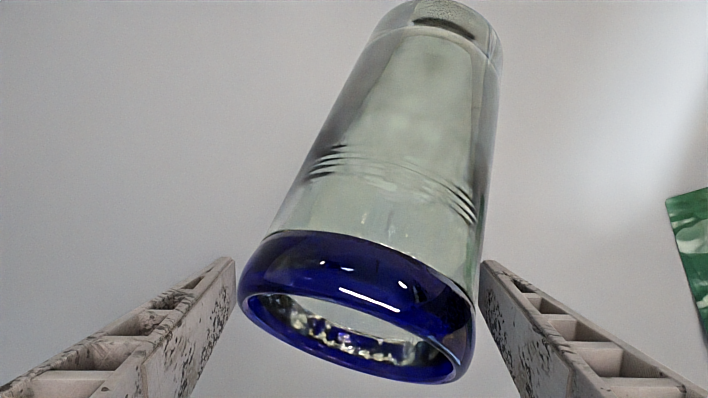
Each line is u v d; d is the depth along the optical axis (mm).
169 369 111
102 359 107
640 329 530
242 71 489
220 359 489
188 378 124
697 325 536
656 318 532
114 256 479
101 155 477
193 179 486
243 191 490
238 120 489
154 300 129
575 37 521
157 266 483
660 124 531
